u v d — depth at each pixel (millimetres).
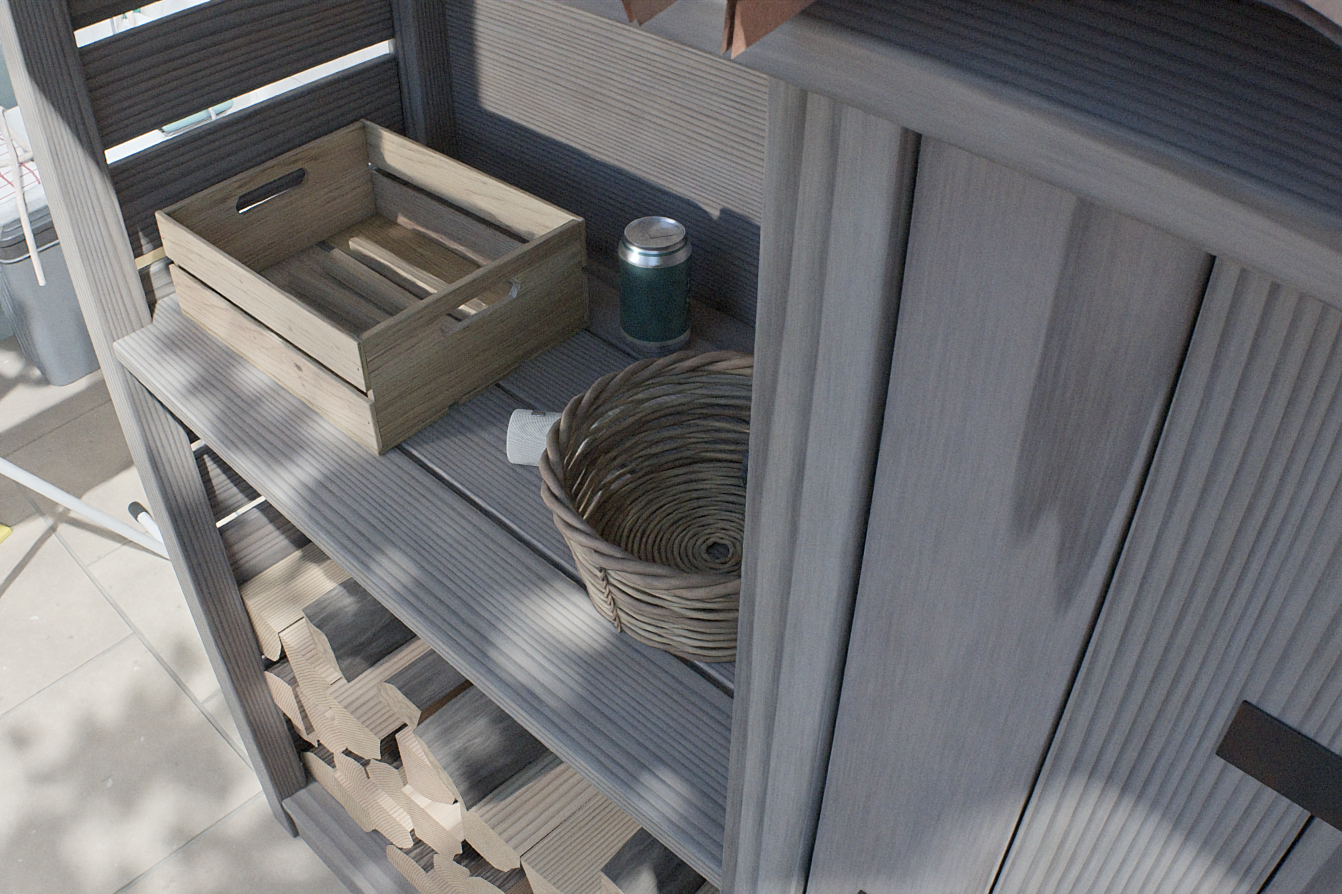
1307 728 362
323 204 1284
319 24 1224
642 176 1195
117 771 1849
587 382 1116
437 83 1333
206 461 1379
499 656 870
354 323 1178
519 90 1268
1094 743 439
